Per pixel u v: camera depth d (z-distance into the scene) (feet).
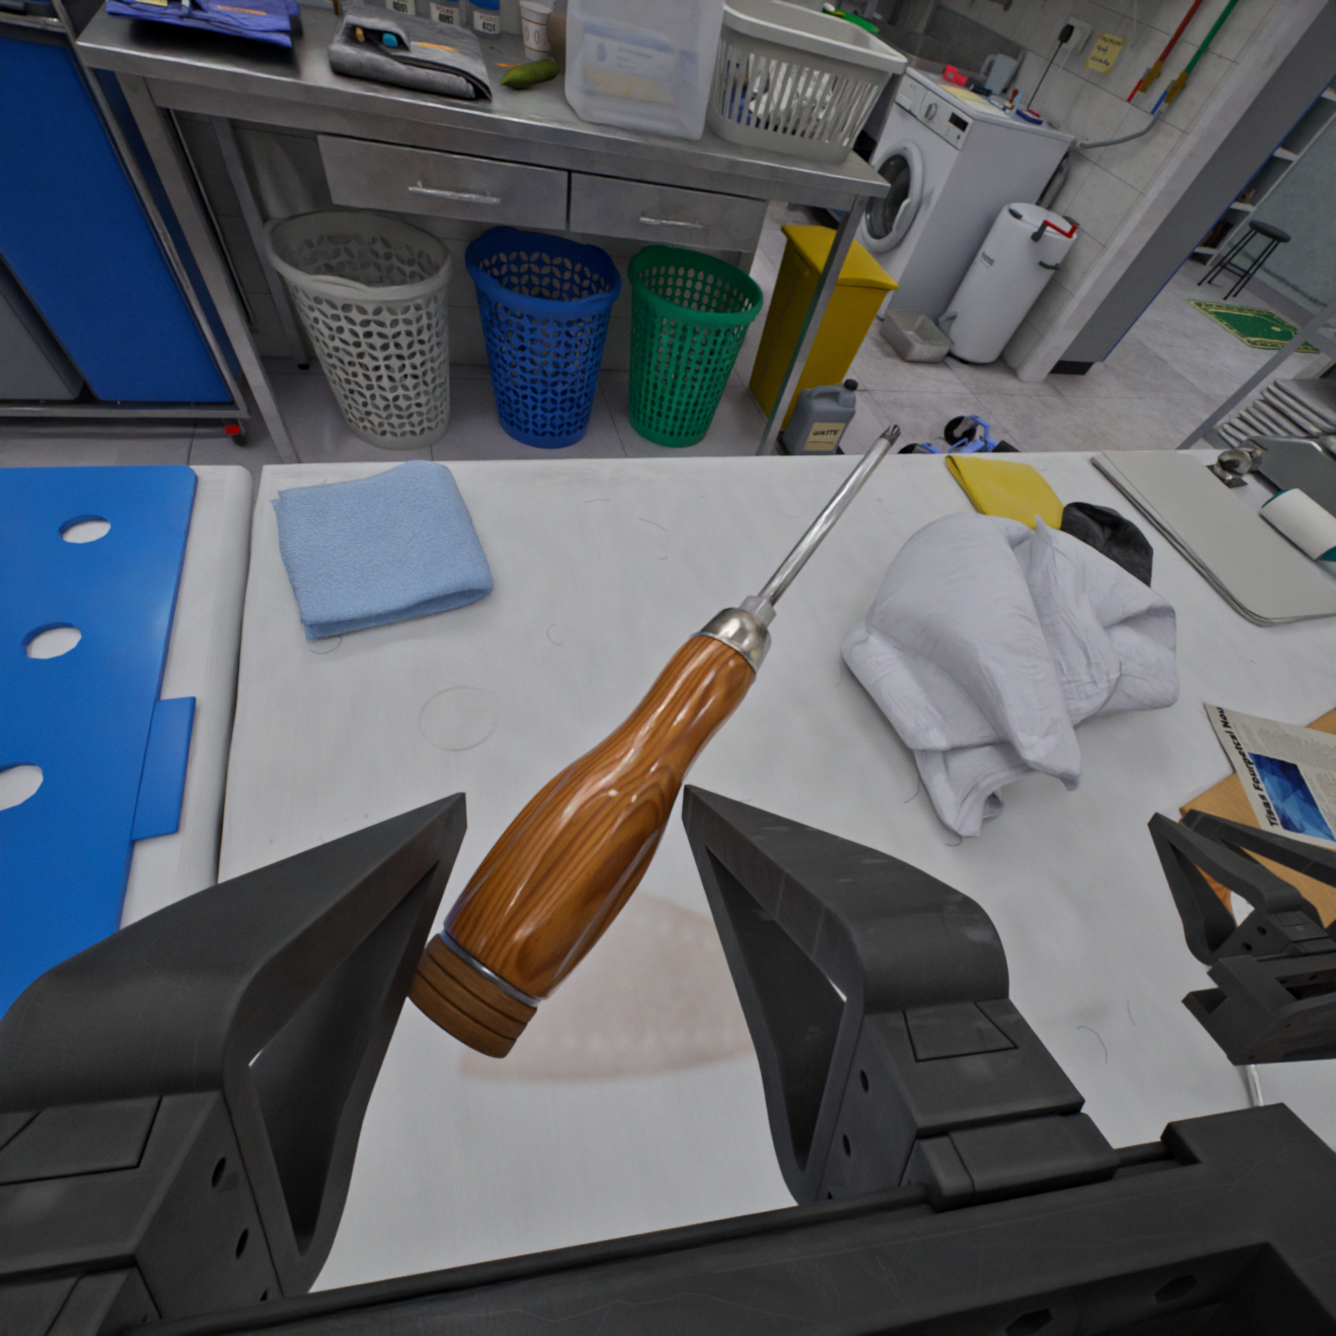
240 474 1.760
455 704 1.480
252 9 3.416
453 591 1.563
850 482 0.638
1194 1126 0.200
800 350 5.727
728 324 5.594
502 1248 0.960
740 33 3.830
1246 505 3.035
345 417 5.666
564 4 4.721
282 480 1.766
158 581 1.469
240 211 5.187
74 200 3.821
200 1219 0.173
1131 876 1.620
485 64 4.132
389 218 5.118
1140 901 1.581
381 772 1.347
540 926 0.370
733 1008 1.228
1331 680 2.334
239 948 0.209
